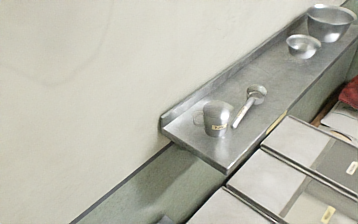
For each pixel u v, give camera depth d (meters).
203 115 0.873
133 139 0.865
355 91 2.451
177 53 0.847
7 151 0.582
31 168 0.642
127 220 1.033
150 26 0.724
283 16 1.278
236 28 1.030
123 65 0.713
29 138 0.607
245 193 1.476
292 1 1.281
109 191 0.884
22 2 0.489
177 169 1.149
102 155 0.794
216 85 1.062
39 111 0.597
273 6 1.168
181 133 0.909
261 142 1.825
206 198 1.525
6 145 0.576
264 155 1.651
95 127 0.731
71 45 0.588
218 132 0.877
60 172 0.709
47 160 0.665
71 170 0.733
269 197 1.458
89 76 0.652
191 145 0.873
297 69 1.150
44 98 0.593
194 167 1.257
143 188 1.021
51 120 0.628
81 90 0.652
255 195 1.467
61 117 0.643
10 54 0.509
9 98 0.541
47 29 0.539
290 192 1.476
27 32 0.515
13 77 0.530
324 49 1.255
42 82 0.576
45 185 0.691
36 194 0.683
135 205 1.030
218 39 0.975
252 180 1.532
